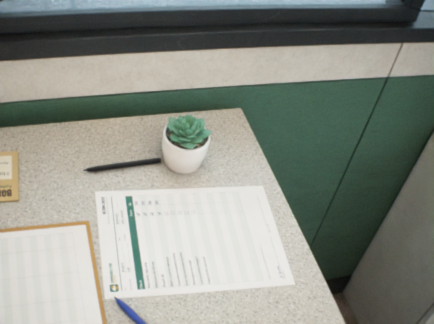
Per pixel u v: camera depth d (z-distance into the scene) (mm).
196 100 1222
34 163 1034
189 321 871
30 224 943
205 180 1073
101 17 1027
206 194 1049
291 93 1289
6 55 1002
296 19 1157
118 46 1060
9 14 977
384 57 1292
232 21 1117
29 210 962
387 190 1690
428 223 1595
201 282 921
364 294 1937
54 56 1034
